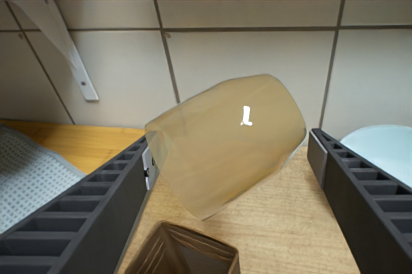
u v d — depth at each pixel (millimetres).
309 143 149
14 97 524
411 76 356
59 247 79
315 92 397
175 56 403
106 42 409
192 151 471
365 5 314
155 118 490
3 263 70
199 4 349
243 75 402
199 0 346
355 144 387
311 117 426
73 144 496
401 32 326
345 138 375
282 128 451
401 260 70
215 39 375
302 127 442
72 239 77
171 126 495
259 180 418
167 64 415
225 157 455
